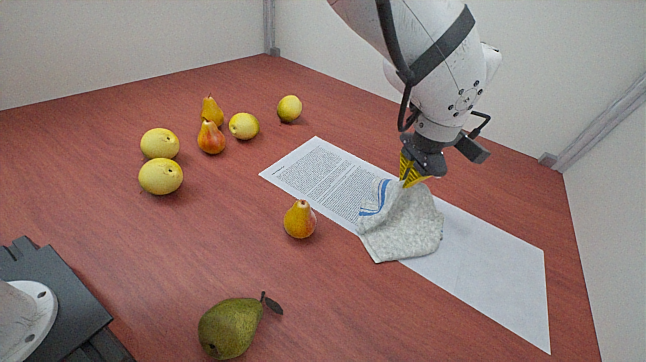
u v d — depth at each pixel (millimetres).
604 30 660
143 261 416
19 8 586
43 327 289
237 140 701
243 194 559
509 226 617
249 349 350
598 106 742
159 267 413
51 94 701
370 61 1043
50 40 650
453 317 429
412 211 536
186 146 648
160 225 470
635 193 530
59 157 554
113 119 684
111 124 666
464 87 256
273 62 1201
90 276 387
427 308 433
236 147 678
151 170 464
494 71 321
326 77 1165
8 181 489
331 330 384
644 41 634
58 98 715
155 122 703
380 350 375
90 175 531
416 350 382
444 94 256
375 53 1014
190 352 338
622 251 486
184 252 439
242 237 479
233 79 991
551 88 778
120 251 423
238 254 452
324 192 603
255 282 420
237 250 457
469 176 750
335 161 701
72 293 327
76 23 675
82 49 709
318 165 676
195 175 578
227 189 562
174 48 912
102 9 704
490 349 400
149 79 882
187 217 492
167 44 886
